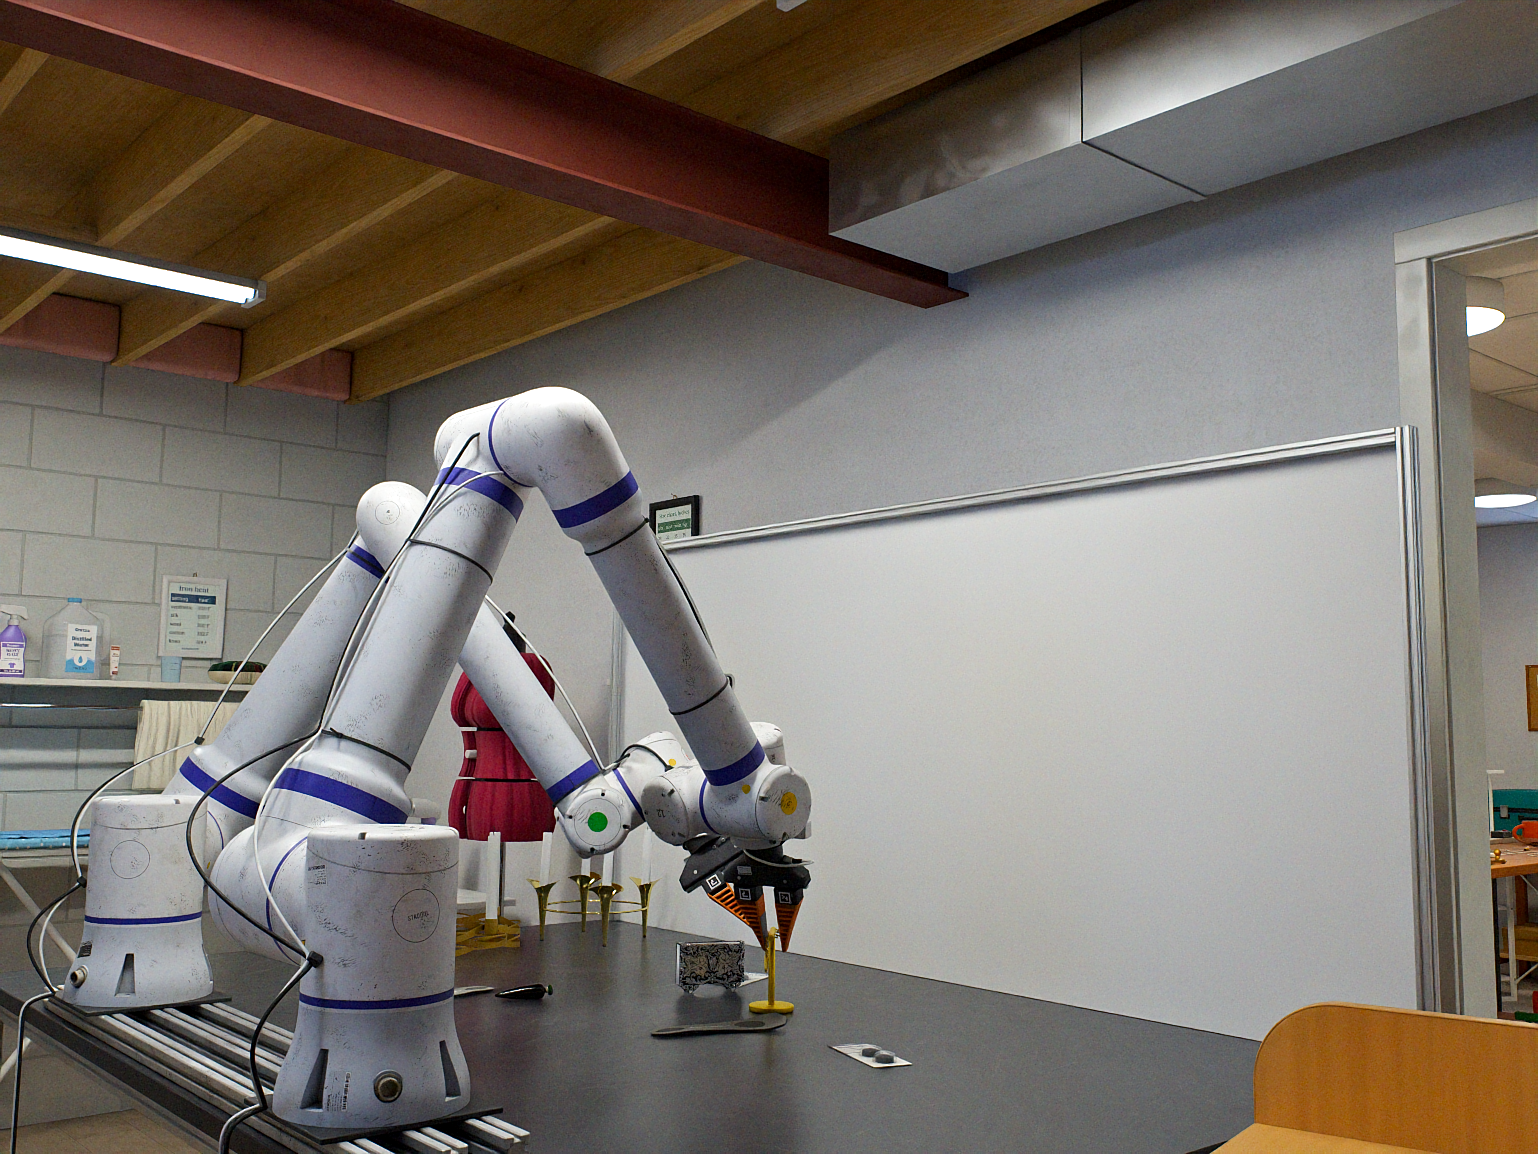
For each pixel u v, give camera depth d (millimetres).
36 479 4600
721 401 3889
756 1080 1790
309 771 1663
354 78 2364
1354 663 1999
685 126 2806
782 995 2370
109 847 2062
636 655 3314
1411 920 1909
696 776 2022
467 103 2499
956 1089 1758
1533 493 6476
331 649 2326
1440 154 2448
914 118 2689
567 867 4259
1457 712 2367
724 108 3012
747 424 3797
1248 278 2707
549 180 2584
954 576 2583
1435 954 1878
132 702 4738
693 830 2021
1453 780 2344
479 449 1841
